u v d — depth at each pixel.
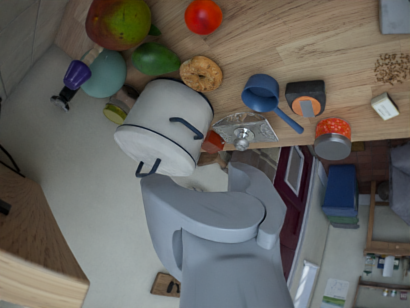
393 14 0.170
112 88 0.421
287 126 0.480
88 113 0.563
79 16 0.367
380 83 0.275
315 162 2.145
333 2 0.209
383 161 1.717
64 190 0.500
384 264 1.645
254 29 0.298
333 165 2.134
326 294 2.076
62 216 0.487
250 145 0.619
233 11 0.282
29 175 0.433
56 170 0.488
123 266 0.599
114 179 0.613
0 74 0.273
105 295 0.537
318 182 2.153
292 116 0.444
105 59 0.380
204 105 0.484
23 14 0.207
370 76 0.275
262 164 1.046
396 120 0.318
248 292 0.082
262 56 0.339
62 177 0.499
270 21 0.275
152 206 0.152
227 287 0.086
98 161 0.580
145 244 0.667
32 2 0.205
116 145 0.625
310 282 2.175
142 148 0.430
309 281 2.191
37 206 0.184
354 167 1.961
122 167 0.635
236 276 0.091
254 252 0.109
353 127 0.391
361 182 2.218
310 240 1.948
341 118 0.385
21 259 0.062
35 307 0.061
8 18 0.178
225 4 0.275
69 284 0.075
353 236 2.273
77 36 0.428
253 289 0.084
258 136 0.501
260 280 0.089
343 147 0.372
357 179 2.197
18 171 0.362
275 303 0.078
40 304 0.063
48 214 0.181
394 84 0.262
